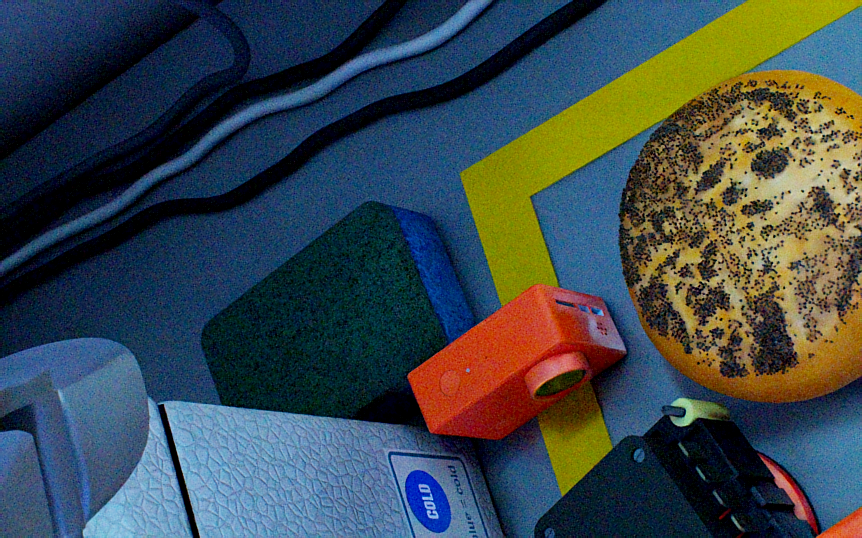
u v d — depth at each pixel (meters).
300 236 0.703
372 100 0.691
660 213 0.551
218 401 0.717
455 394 0.598
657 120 0.615
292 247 0.705
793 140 0.532
